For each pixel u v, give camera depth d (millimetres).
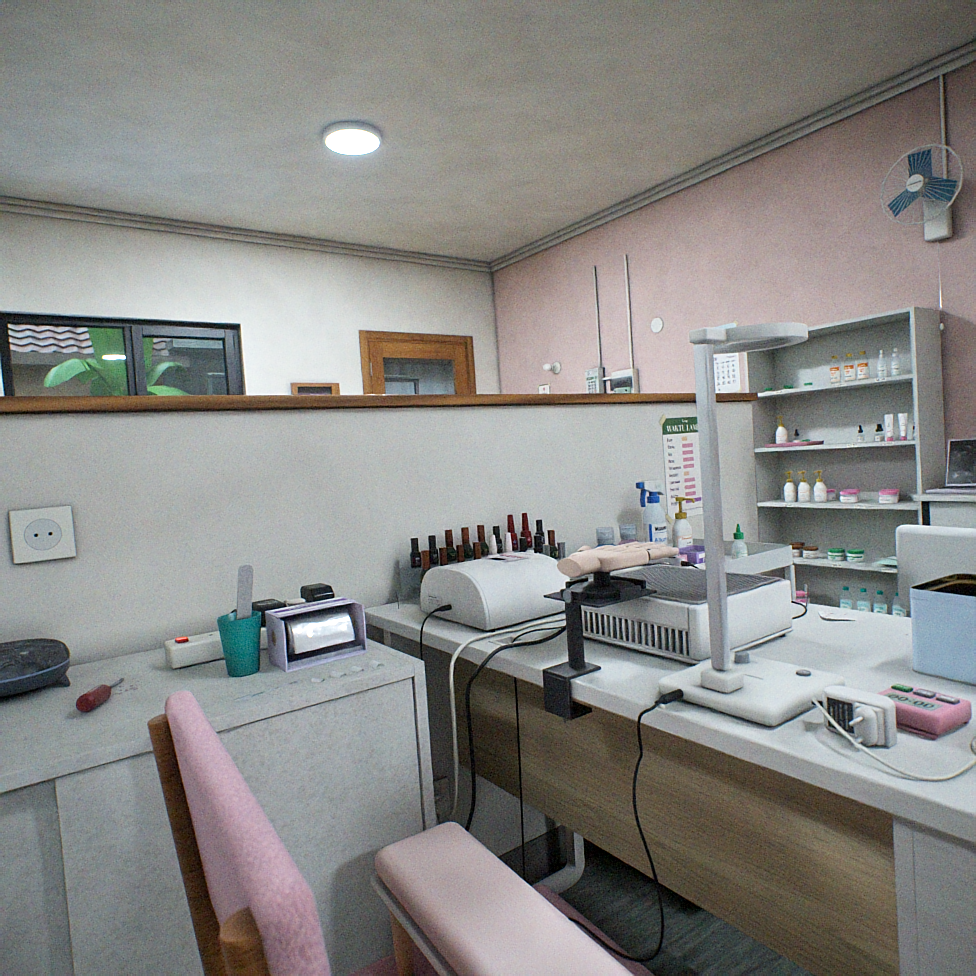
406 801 992
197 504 1231
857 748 636
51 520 1092
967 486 2924
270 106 3181
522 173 4145
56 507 1097
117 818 773
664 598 931
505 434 1643
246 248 4821
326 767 920
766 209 3947
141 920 787
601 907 1568
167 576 1201
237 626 979
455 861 762
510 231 5214
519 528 1666
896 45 3035
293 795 893
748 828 886
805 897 828
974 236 3140
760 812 870
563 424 1753
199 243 4636
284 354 4976
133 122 3239
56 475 1104
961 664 776
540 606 1203
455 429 1558
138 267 4416
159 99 3058
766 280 3983
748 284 4078
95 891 760
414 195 4372
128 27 2556
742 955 1393
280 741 884
